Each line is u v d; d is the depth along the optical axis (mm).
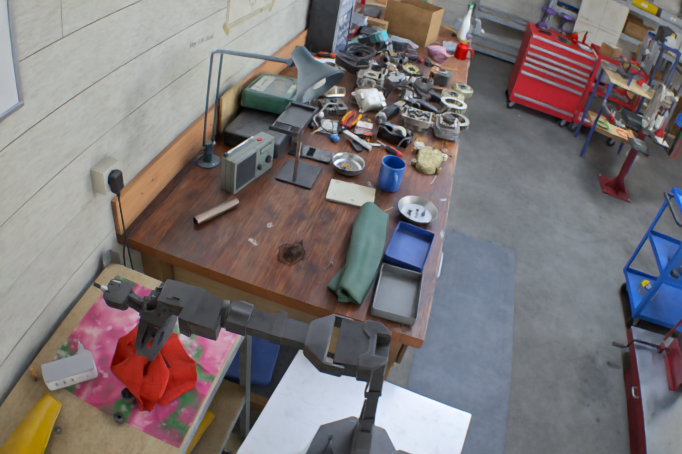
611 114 3510
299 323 786
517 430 1986
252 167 1516
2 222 802
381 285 1300
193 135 1549
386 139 1880
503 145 4004
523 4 5580
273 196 1513
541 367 2282
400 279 1329
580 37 5221
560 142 4304
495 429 1975
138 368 921
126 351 953
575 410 2095
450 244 2891
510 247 2974
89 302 1130
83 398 929
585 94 4246
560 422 2036
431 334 2350
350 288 1214
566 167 3943
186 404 983
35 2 701
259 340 2124
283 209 1474
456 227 3034
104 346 1044
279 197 1514
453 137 1953
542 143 4198
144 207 1365
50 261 999
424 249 1438
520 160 3862
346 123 1937
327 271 1311
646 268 3060
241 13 1621
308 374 1203
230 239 1339
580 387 2207
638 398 2010
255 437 1044
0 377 867
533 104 4488
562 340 2440
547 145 4190
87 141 1026
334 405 1146
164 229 1323
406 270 1322
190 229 1341
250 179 1538
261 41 1907
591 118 4127
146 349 809
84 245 1132
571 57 4092
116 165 1113
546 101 4428
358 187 1605
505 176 3618
